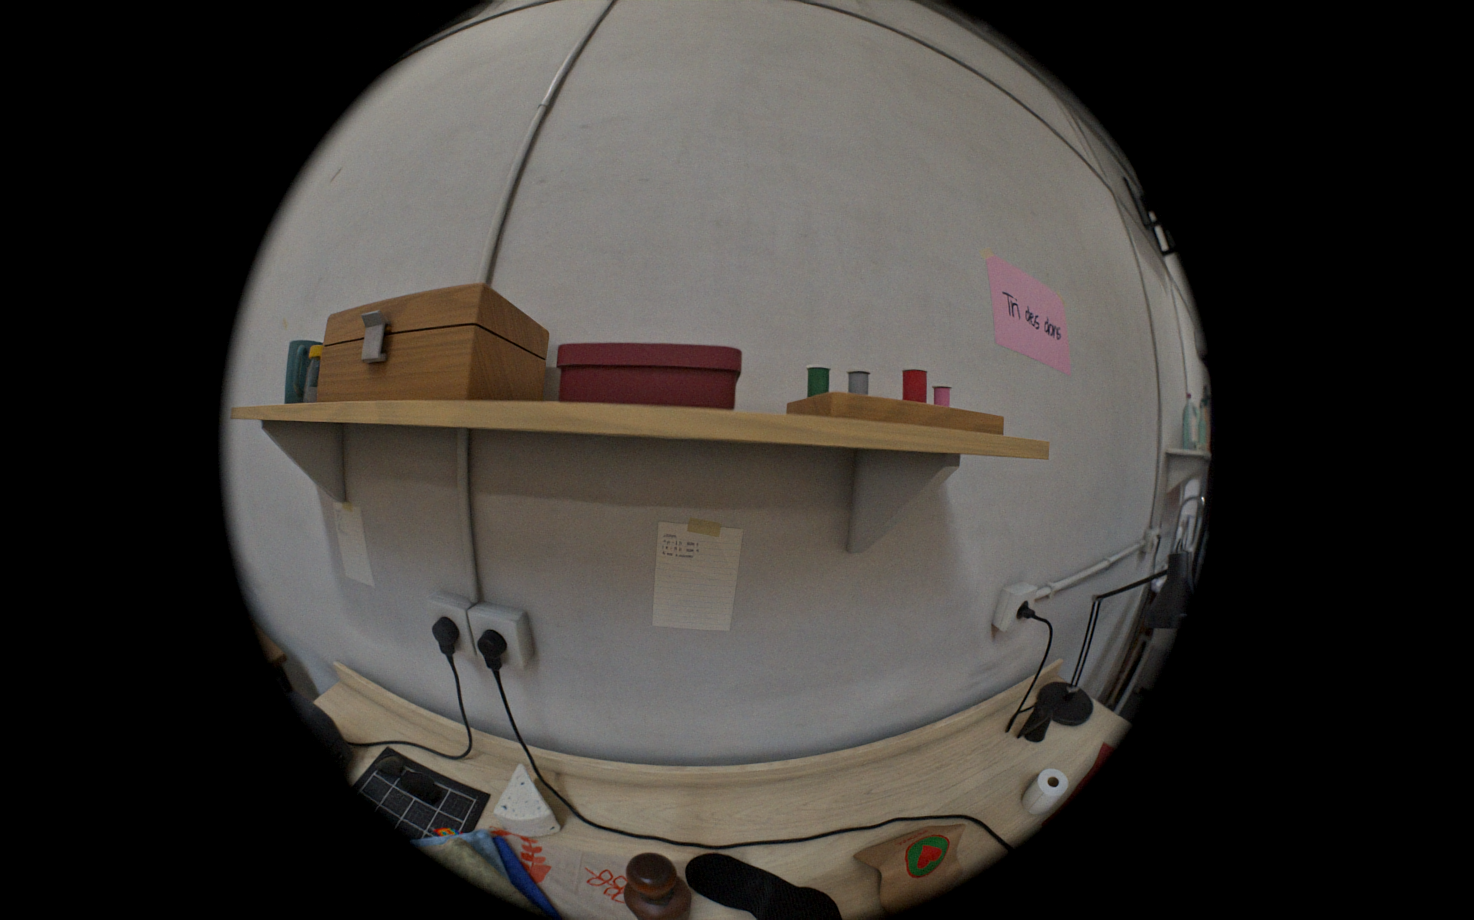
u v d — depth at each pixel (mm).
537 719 392
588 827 261
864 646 429
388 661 361
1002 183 424
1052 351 444
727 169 380
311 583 335
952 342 420
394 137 304
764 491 404
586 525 388
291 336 307
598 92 352
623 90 356
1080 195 460
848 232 399
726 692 414
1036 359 439
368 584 355
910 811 270
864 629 427
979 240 420
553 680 392
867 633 428
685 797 350
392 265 338
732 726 418
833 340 403
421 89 294
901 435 206
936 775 328
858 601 423
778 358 398
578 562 389
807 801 336
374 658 357
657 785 367
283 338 303
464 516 356
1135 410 501
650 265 380
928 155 406
